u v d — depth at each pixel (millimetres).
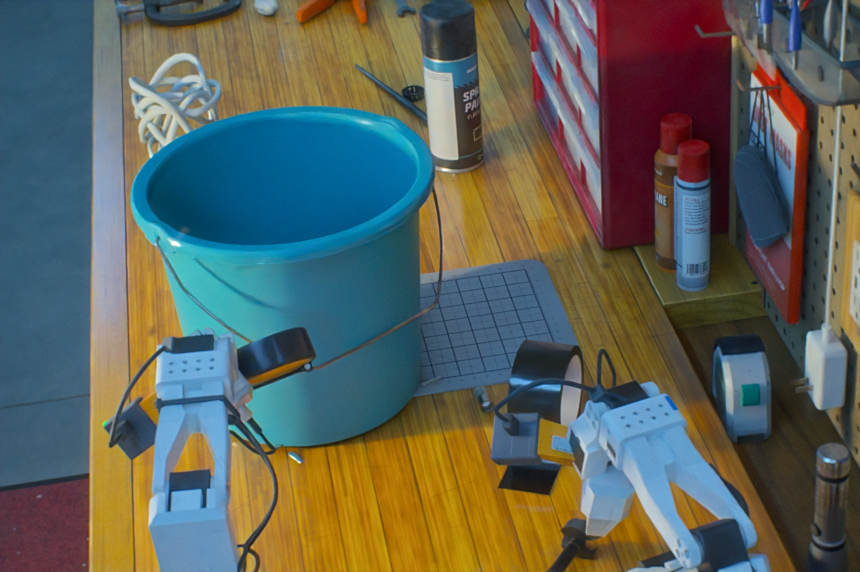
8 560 2987
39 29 4913
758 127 1686
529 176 2099
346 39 2471
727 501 1202
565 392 1680
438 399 1732
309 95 2329
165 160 1691
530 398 1602
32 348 3545
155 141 2069
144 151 2228
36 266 3818
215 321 1611
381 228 1553
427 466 1644
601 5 1785
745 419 1684
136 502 1631
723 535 1178
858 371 1589
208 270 1574
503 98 2279
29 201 4069
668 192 1841
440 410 1716
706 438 1648
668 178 1832
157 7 2586
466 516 1579
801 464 1660
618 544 1532
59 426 3312
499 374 1756
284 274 1556
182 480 1226
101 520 1613
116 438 1338
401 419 1709
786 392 1758
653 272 1899
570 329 1814
